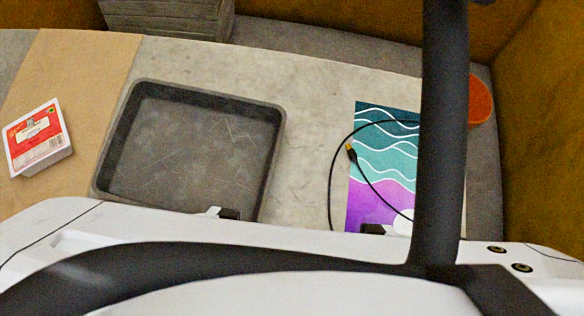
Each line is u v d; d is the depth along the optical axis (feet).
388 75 2.603
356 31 6.269
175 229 0.388
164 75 2.492
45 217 0.356
